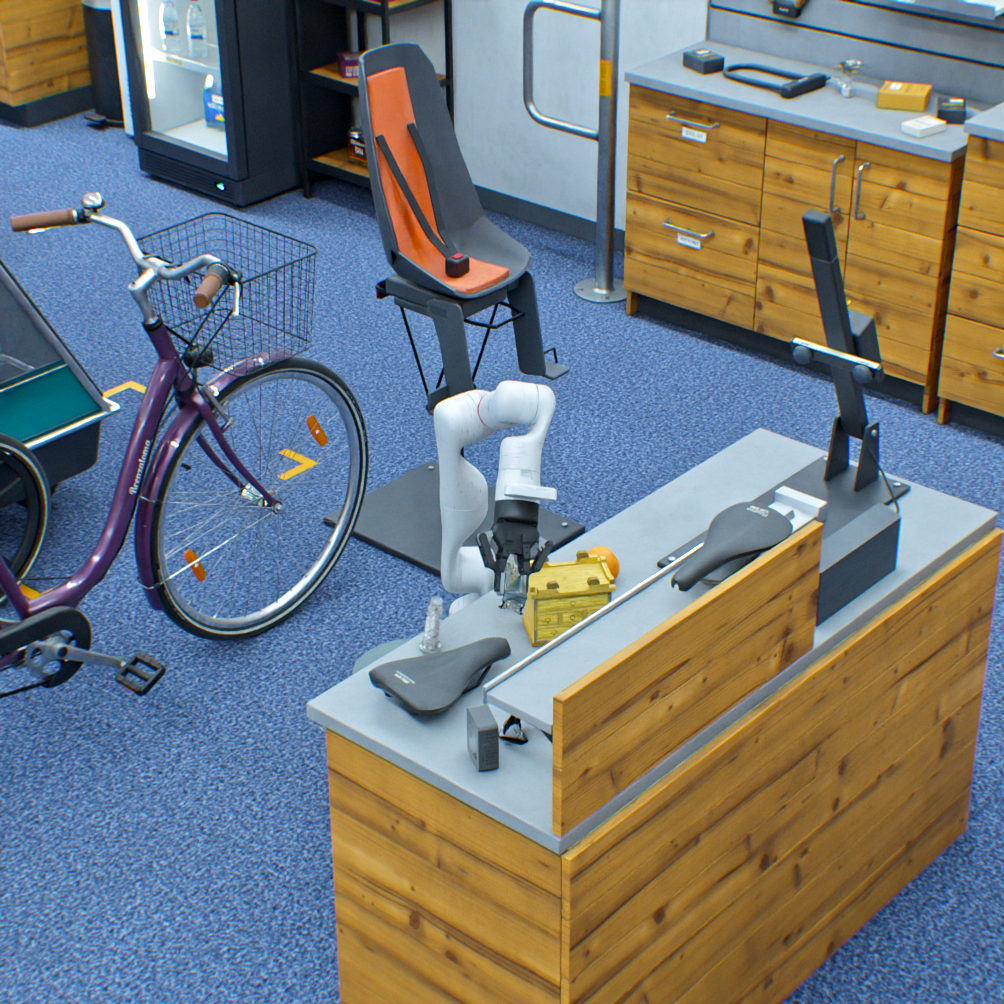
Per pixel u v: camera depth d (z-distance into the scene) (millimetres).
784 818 3610
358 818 3429
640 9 6587
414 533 5324
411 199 4967
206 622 4786
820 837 3750
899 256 5771
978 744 4549
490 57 7096
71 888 4150
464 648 3421
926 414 5940
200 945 3998
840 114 5795
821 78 5978
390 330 6481
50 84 8155
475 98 7216
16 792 4424
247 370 4598
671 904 3386
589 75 6829
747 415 5946
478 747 3200
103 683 4777
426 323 6526
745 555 3335
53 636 4381
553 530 5332
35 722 4646
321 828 4303
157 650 4895
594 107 6866
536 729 3326
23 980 3924
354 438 4976
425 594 5104
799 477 4034
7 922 4066
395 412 5981
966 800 4235
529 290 5052
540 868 3145
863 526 3654
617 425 5898
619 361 6270
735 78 6054
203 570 4750
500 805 3154
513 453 3414
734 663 3324
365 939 3553
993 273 5557
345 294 6729
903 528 3882
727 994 3659
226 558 5264
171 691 4745
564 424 5906
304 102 7312
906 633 3750
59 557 5276
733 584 3238
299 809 4359
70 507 5502
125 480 4441
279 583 5155
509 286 5040
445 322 4907
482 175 7334
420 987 3493
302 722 4633
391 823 3369
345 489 5578
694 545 3808
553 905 3158
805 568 3405
